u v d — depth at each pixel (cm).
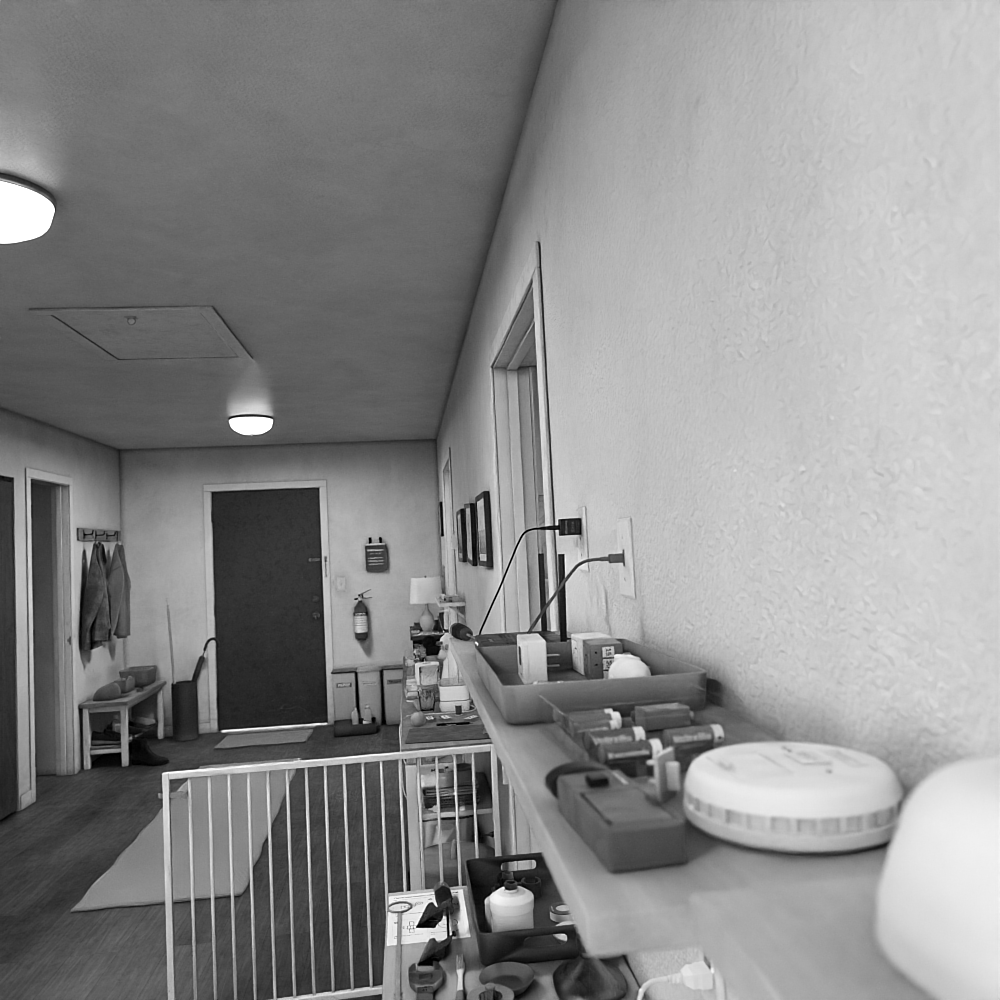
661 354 100.7
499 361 267.7
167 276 287.1
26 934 333.5
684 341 92.5
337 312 339.9
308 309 333.7
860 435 57.9
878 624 56.7
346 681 699.3
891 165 53.0
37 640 595.9
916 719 52.9
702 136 84.6
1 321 329.4
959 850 23.7
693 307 89.3
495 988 119.5
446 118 191.0
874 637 57.3
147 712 700.7
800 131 64.5
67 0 144.9
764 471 73.5
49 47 157.8
